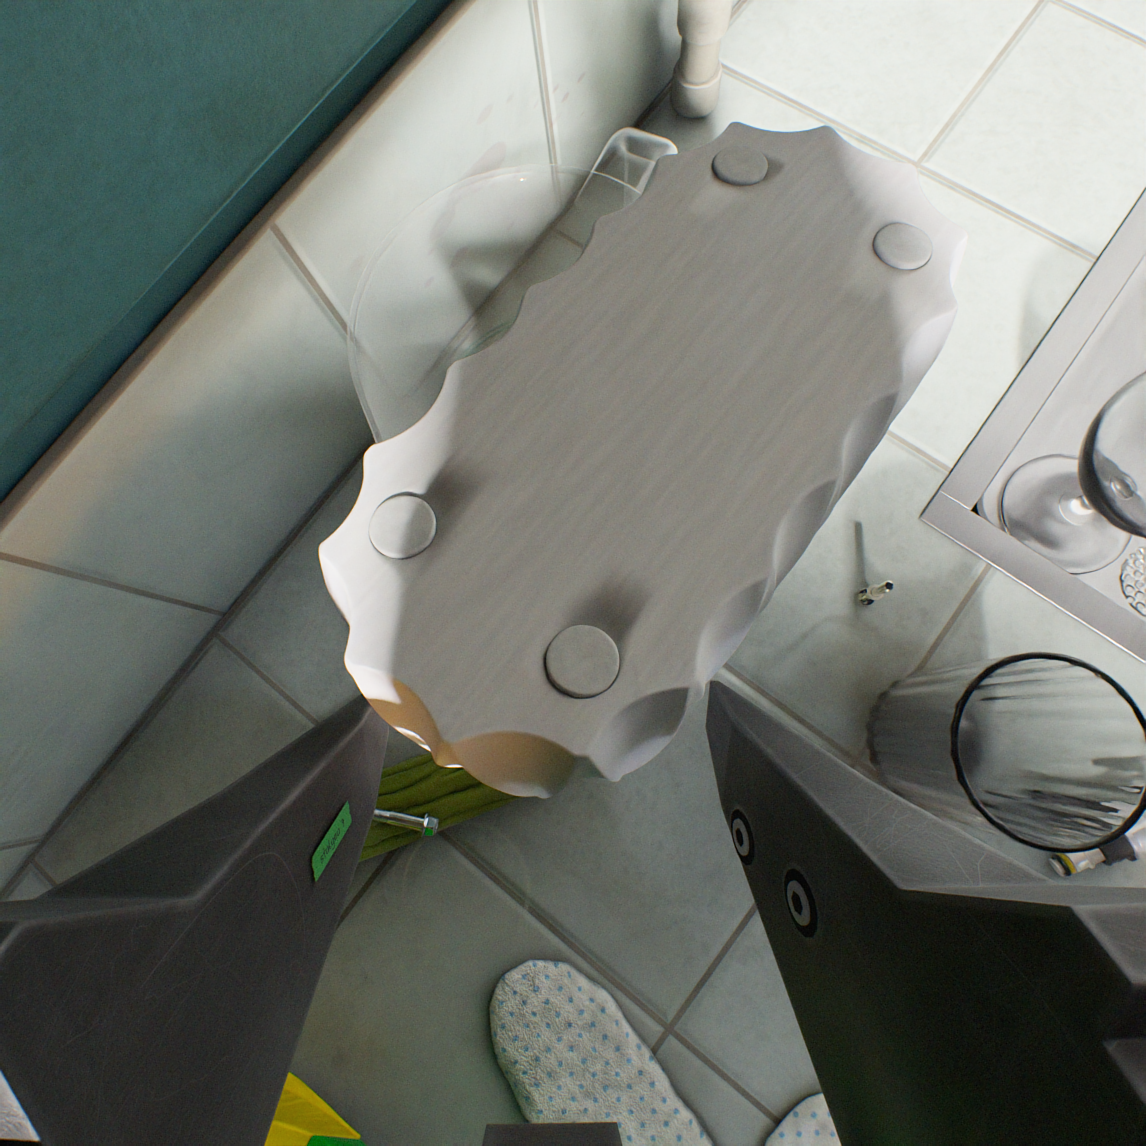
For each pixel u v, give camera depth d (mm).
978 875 70
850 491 354
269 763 95
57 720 312
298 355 299
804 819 87
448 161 301
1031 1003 53
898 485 352
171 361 247
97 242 211
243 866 76
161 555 303
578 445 97
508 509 93
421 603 89
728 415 98
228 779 355
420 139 280
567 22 308
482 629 87
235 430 295
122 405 241
